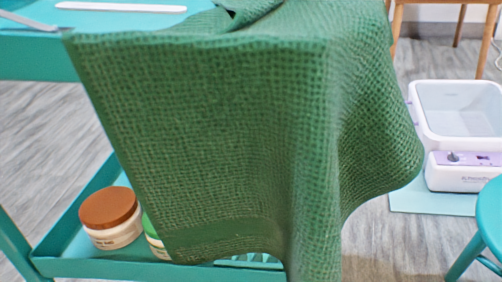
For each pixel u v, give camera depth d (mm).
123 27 465
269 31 342
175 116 367
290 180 380
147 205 445
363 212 1155
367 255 1035
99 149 1416
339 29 343
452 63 1937
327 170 359
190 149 394
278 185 408
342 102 395
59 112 1620
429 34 2183
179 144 390
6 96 1729
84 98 1709
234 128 376
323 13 363
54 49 339
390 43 585
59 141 1459
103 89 352
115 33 325
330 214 378
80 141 1457
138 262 520
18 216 1167
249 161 408
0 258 1056
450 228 1105
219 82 339
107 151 1407
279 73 327
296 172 368
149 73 340
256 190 439
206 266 514
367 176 493
